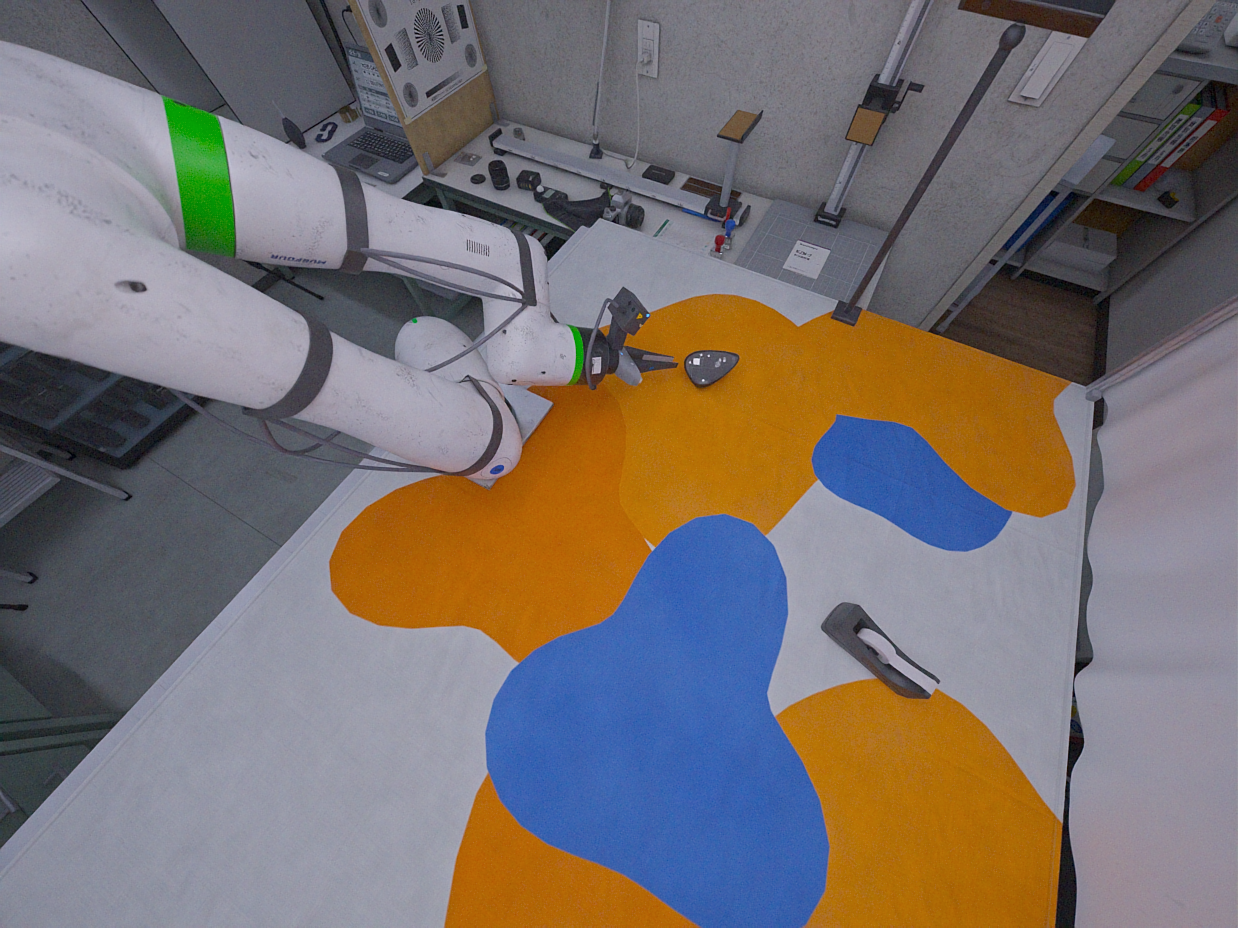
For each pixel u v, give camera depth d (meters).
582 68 1.364
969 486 0.812
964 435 0.863
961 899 0.551
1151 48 0.827
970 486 0.812
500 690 0.662
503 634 0.699
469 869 0.568
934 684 0.604
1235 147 1.811
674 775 0.612
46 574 1.638
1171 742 0.531
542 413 0.883
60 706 1.437
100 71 1.562
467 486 0.820
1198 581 0.584
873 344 0.972
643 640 0.693
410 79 1.288
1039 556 0.751
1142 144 1.725
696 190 1.423
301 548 0.767
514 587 0.733
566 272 1.087
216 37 1.395
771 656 0.681
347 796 0.604
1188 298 1.718
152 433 1.845
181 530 1.714
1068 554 0.752
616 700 0.655
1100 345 2.075
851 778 0.609
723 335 0.988
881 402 0.900
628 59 1.281
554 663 0.679
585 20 1.254
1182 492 0.647
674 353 0.965
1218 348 0.717
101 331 0.264
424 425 0.483
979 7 0.556
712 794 0.602
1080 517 0.783
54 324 0.249
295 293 2.319
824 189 1.308
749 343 0.976
